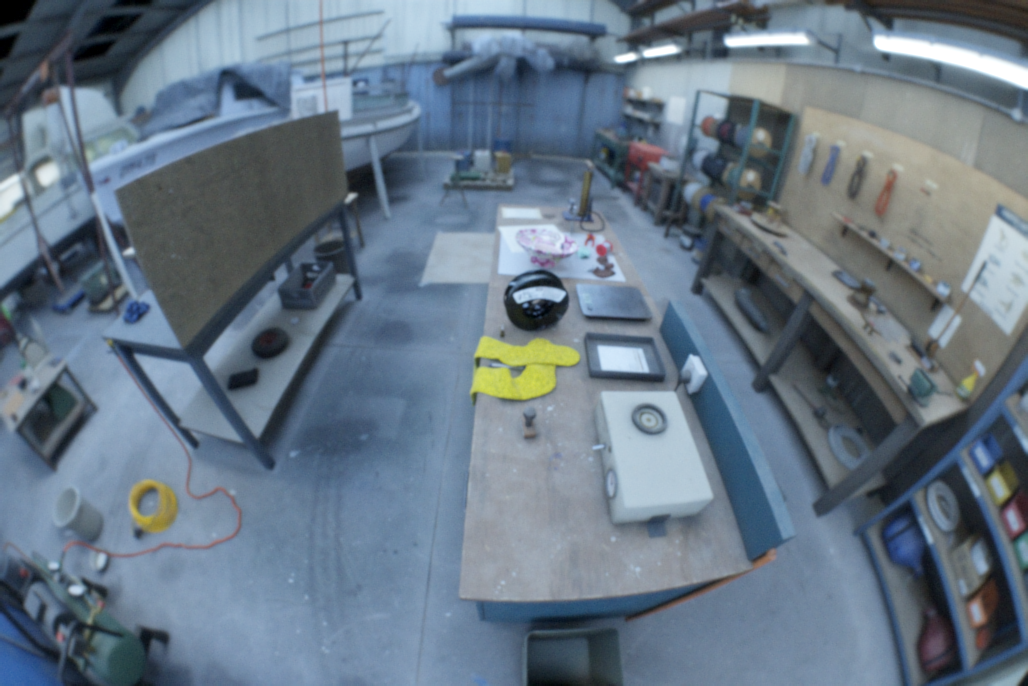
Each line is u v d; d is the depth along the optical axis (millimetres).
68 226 2658
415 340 2423
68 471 1042
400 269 3212
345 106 3389
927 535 676
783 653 794
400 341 2406
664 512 603
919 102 912
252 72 3791
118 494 1110
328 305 2330
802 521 1318
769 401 2041
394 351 2321
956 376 885
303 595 1055
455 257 3428
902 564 827
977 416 702
